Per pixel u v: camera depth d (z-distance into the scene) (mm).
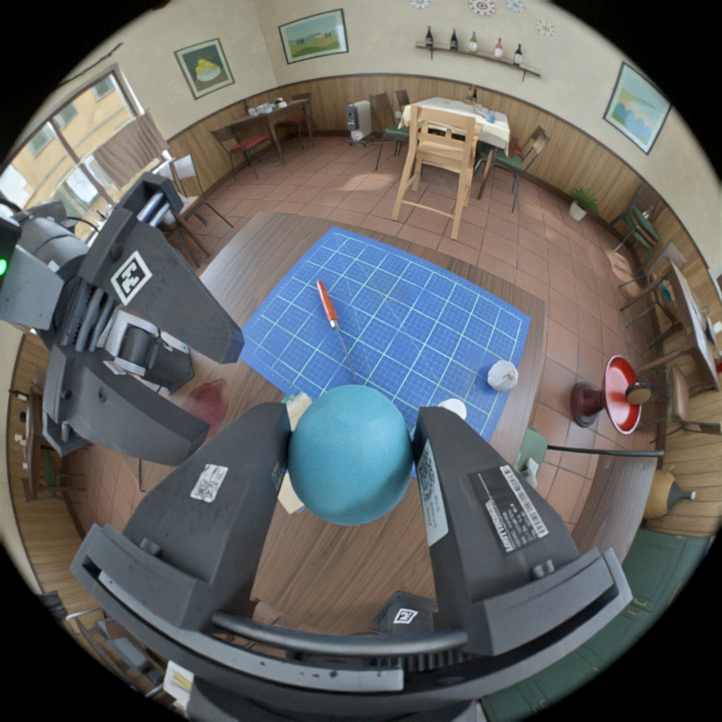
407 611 181
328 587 235
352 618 206
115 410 53
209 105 1171
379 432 69
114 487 947
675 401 402
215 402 358
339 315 389
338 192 1702
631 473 209
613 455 289
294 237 479
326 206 1635
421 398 329
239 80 1148
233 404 354
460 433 72
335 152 2096
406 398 332
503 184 1686
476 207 1529
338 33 729
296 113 2086
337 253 441
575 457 826
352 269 422
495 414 308
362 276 414
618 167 700
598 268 1246
